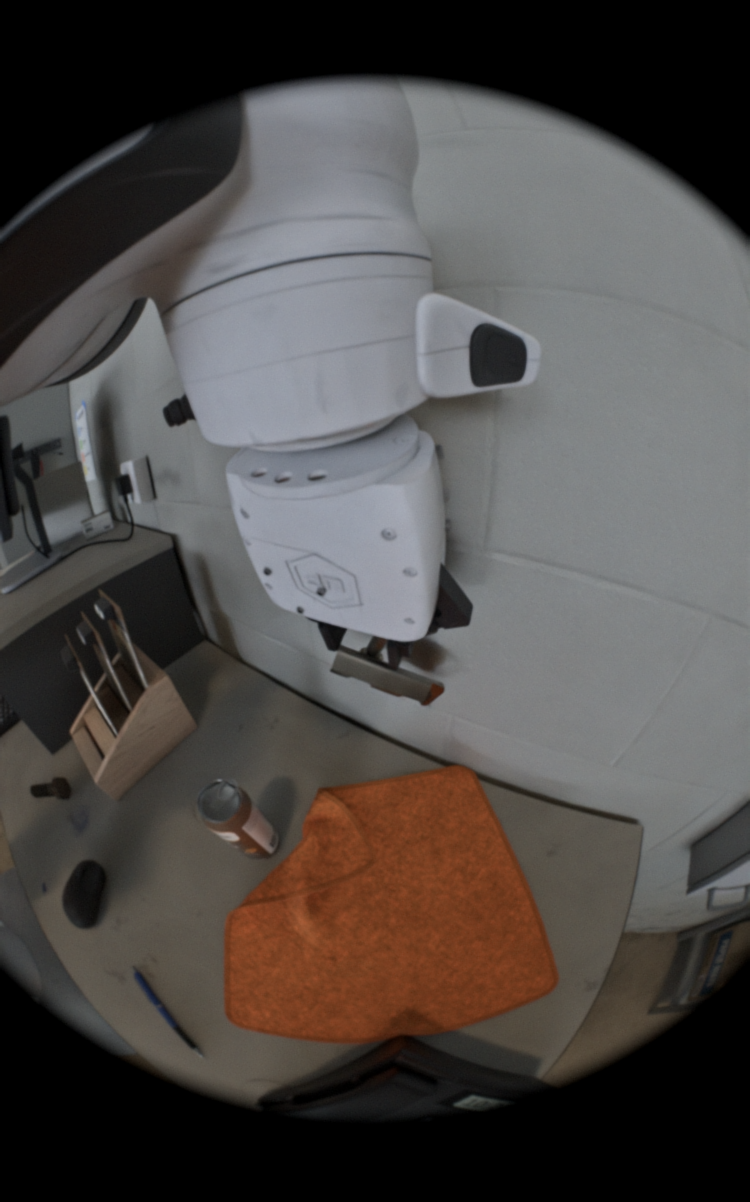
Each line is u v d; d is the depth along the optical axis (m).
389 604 0.148
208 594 0.542
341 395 0.068
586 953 0.130
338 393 0.067
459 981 0.144
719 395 0.085
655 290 0.073
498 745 0.332
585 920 0.169
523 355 0.086
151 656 0.518
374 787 0.363
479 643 0.284
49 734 0.328
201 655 0.589
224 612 0.536
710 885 0.113
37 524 0.430
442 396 0.085
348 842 0.298
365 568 0.132
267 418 0.070
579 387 0.146
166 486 0.466
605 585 0.197
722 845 0.141
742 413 0.077
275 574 0.163
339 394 0.068
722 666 0.151
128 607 0.459
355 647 0.381
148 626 0.503
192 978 0.122
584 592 0.209
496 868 0.256
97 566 0.415
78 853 0.209
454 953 0.175
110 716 0.341
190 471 0.405
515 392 0.171
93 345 0.061
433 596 0.149
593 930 0.153
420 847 0.290
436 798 0.345
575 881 0.217
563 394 0.154
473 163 0.061
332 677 0.440
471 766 0.376
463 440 0.208
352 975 0.159
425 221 0.119
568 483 0.182
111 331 0.069
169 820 0.298
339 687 0.443
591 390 0.142
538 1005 0.091
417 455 0.109
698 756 0.185
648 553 0.167
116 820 0.276
